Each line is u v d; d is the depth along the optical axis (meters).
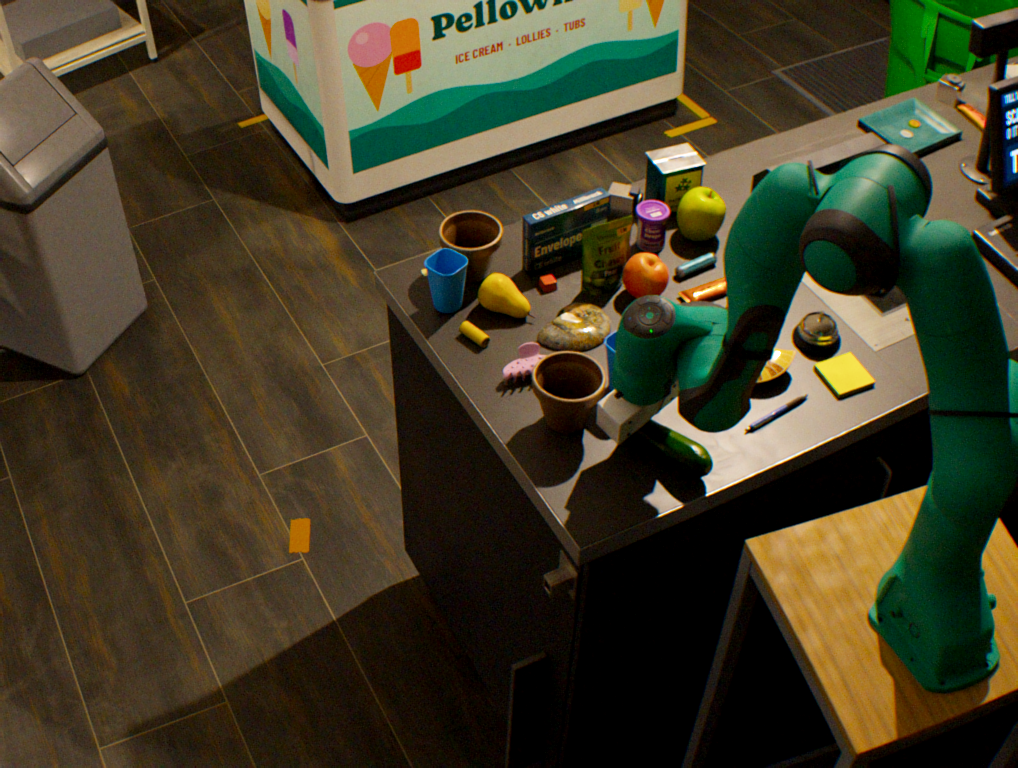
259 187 4.122
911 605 1.478
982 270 1.195
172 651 2.887
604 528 1.776
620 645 1.982
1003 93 1.869
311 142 3.851
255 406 3.402
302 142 3.951
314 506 3.114
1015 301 1.911
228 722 2.723
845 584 1.603
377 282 2.284
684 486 1.799
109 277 3.560
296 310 3.650
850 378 1.863
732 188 2.265
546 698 2.176
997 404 1.234
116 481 3.303
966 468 1.249
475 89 3.671
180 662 2.861
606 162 3.885
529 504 1.945
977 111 2.308
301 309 3.649
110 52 4.743
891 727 1.435
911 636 1.495
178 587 3.017
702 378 1.579
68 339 3.509
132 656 2.898
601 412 1.801
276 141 4.300
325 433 3.283
